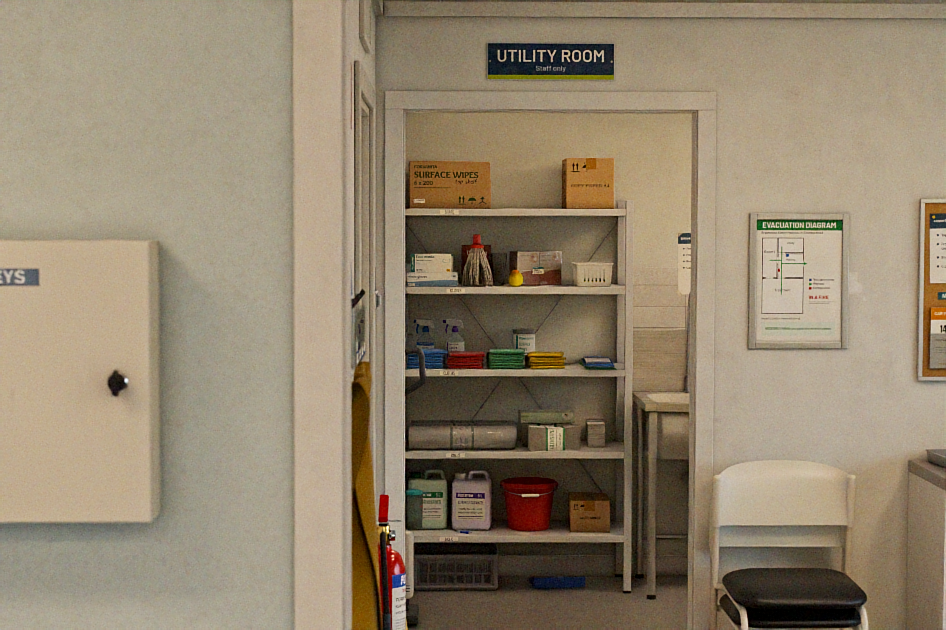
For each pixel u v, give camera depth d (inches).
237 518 91.60
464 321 343.68
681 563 346.37
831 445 246.85
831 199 245.13
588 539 329.07
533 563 345.86
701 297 245.03
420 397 344.27
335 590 91.40
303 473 91.07
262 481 91.53
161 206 90.73
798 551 247.51
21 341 87.73
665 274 343.95
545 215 325.95
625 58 243.67
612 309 344.07
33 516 88.18
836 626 227.89
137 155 90.58
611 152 342.54
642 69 243.79
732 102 244.23
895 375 246.51
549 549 346.20
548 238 343.16
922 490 239.81
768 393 246.33
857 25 244.00
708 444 246.06
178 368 91.16
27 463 88.04
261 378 91.26
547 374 327.40
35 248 87.52
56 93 90.36
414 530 334.10
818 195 245.08
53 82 90.33
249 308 91.07
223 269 90.95
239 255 90.93
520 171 342.42
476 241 329.52
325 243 90.50
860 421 246.75
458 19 243.01
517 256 333.31
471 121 341.78
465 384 344.30
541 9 242.12
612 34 243.48
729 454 246.66
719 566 247.42
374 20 239.07
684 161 342.88
